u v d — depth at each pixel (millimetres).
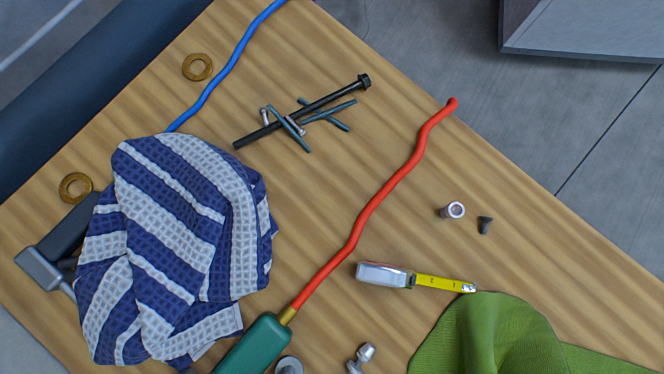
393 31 1317
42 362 386
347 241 416
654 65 1301
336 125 436
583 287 409
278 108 439
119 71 460
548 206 423
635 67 1300
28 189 424
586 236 418
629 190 1233
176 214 394
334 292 408
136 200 385
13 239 415
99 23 395
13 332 392
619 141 1259
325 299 406
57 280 386
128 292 360
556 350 365
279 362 379
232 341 399
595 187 1234
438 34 1316
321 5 1332
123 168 388
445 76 1292
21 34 345
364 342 400
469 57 1303
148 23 444
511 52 1196
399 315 404
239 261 385
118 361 355
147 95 441
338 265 412
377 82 445
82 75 422
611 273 412
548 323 389
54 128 443
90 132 434
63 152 430
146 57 479
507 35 1135
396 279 354
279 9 459
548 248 416
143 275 360
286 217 420
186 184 395
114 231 397
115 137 433
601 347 400
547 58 1304
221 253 392
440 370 386
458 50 1307
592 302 407
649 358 399
